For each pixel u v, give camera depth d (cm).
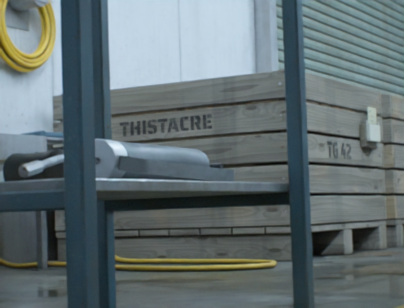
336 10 760.7
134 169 130.5
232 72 615.2
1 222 420.0
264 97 383.0
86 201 107.6
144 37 528.7
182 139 412.9
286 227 375.9
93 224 108.5
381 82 836.8
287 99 160.8
